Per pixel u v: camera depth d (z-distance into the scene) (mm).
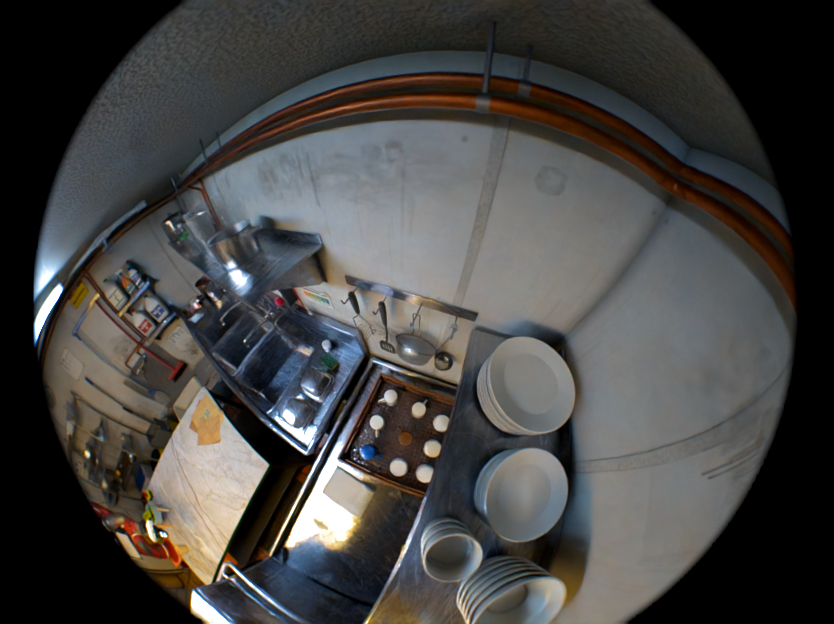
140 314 581
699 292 83
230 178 449
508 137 214
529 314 457
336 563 306
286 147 328
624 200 185
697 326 82
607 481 134
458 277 463
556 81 116
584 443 233
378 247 484
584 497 153
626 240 224
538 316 450
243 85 116
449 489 253
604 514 94
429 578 118
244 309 1374
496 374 345
